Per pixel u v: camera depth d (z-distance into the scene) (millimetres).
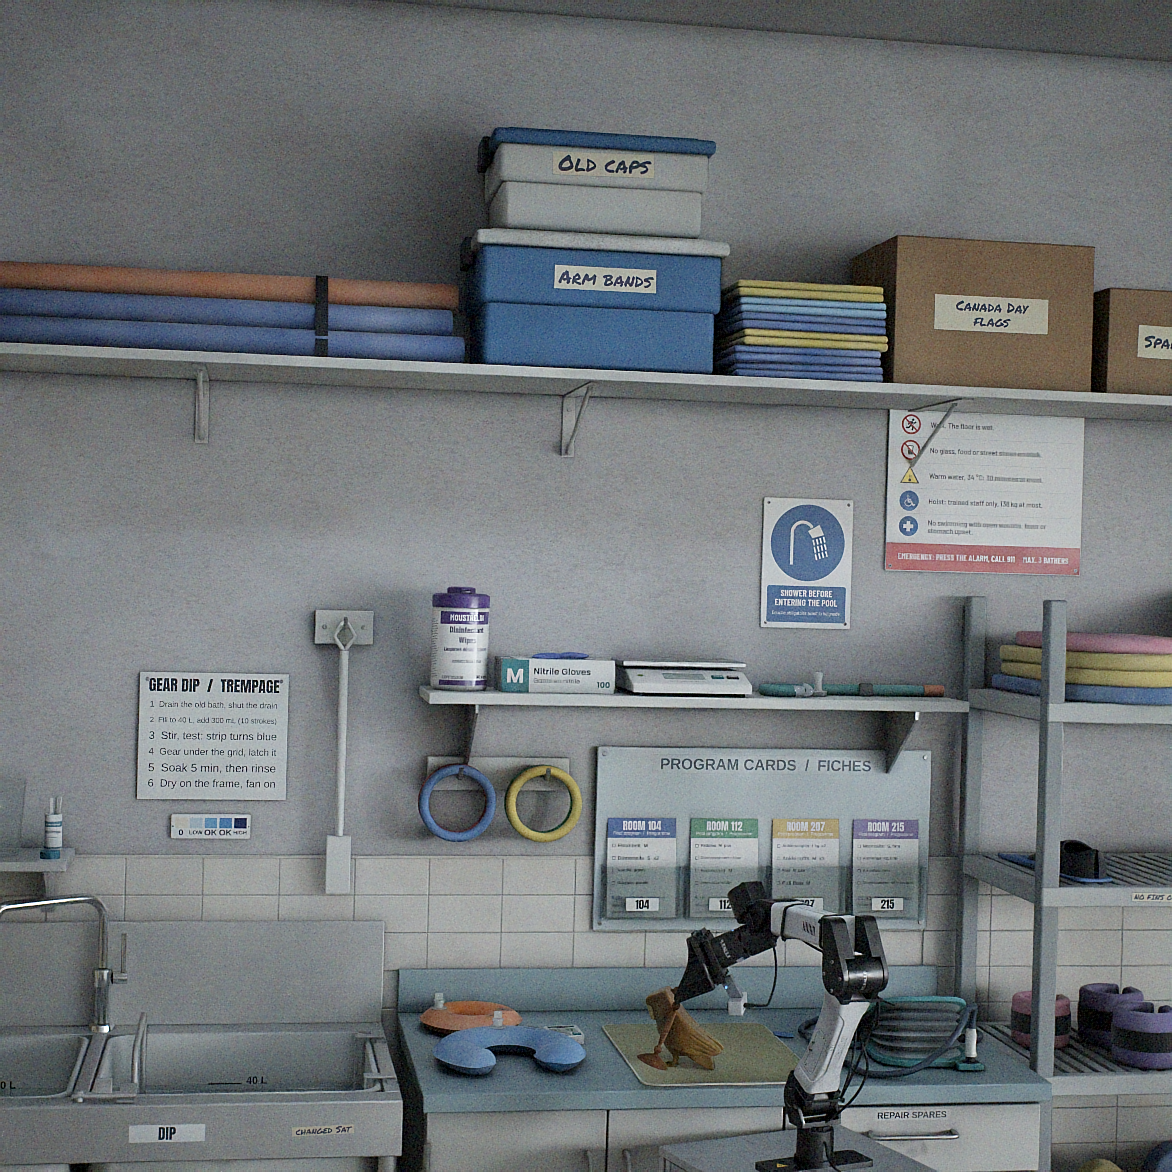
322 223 3999
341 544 4013
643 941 4127
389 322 3786
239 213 3971
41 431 3910
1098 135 4282
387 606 4031
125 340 3672
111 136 3926
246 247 3974
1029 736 4271
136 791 3949
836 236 4184
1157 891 3806
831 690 4078
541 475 4082
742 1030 3940
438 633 3892
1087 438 4286
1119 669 3813
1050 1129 3776
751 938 3418
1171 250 4315
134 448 3941
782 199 4163
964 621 4237
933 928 4235
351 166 4008
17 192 3896
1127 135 4294
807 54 4169
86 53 3916
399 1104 3440
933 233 4221
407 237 4029
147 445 3945
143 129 3937
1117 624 4303
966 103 4230
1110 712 3785
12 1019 3896
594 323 3766
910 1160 3322
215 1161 3450
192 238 3955
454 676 3875
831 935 3158
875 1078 3606
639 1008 4110
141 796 3944
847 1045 3214
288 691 3998
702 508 4141
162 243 3945
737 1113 3539
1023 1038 4007
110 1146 3357
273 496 3989
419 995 4031
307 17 3989
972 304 3891
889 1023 3727
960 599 4241
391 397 4027
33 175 3901
